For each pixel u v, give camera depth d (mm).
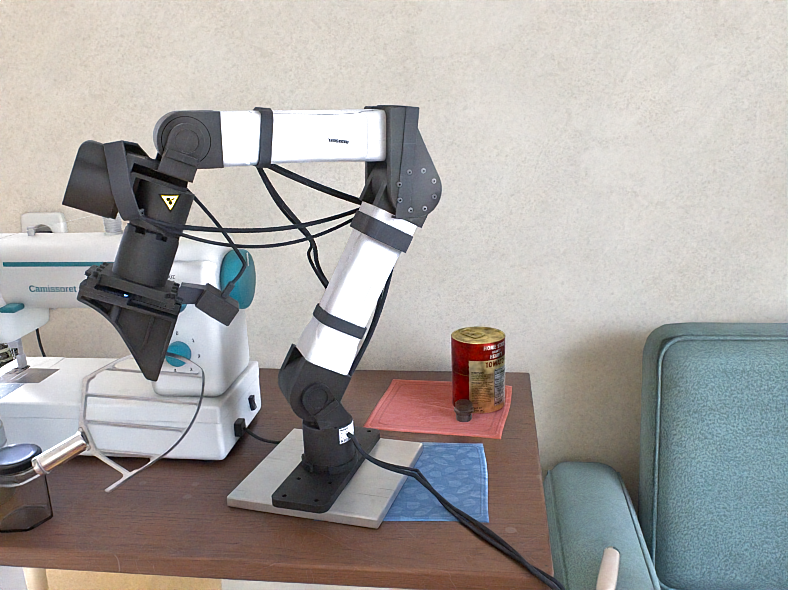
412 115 807
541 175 1181
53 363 1121
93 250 950
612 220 1187
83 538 820
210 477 944
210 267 932
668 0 1089
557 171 1177
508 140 1173
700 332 1097
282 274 1280
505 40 1132
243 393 1042
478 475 926
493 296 1245
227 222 1266
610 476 1193
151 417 963
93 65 1220
